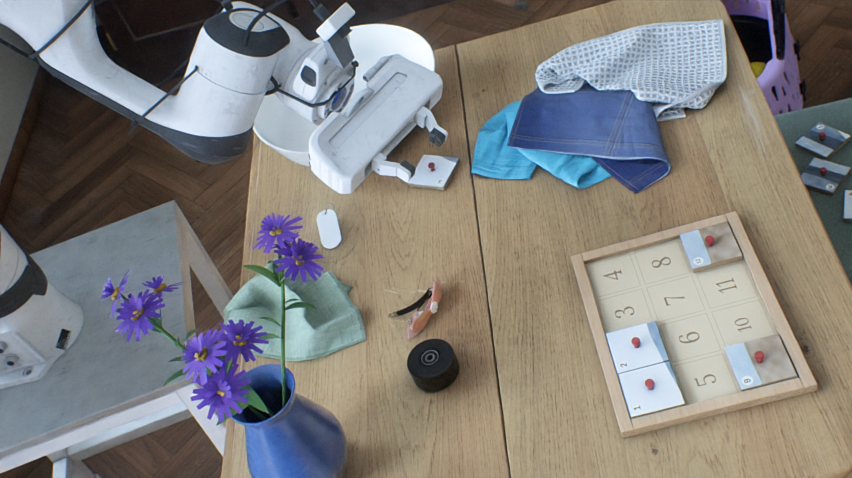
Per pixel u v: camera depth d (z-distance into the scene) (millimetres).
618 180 1491
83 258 1837
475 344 1365
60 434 1594
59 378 1655
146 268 1774
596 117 1558
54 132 3398
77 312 1726
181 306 1689
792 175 1414
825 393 1188
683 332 1285
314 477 1206
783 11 2155
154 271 1763
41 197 3179
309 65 1293
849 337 1227
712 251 1345
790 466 1141
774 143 1461
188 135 1311
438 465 1258
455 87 1738
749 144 1473
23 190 3228
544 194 1515
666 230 1392
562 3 3122
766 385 1200
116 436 2182
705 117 1532
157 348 1640
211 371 1017
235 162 3039
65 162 3269
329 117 1318
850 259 1658
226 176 3007
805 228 1349
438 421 1301
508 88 1699
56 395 1632
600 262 1394
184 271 1774
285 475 1198
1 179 3232
